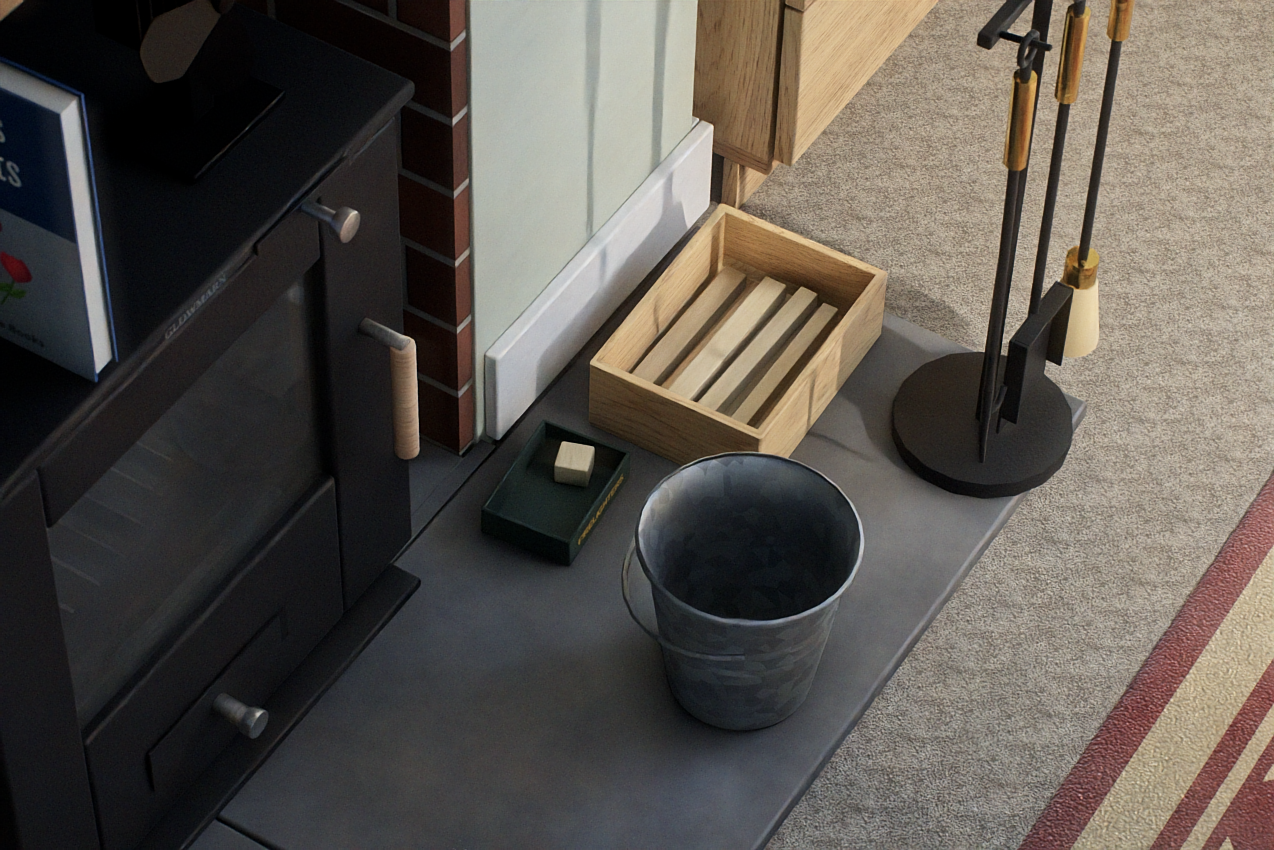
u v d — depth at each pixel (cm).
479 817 256.0
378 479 248.0
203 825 241.0
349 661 251.3
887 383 286.8
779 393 282.2
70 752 223.5
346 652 251.5
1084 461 284.1
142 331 209.3
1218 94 315.0
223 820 255.5
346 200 224.5
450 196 258.3
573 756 260.0
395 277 236.0
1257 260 300.5
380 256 232.6
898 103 313.1
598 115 274.2
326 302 228.5
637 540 252.5
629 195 287.0
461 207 260.0
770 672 254.9
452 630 267.9
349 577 250.9
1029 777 262.1
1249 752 263.4
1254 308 296.5
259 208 216.7
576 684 264.6
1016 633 271.6
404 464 250.9
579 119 271.3
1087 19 246.8
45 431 203.6
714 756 260.3
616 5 268.1
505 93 257.2
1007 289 270.0
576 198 277.5
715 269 293.4
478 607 269.6
